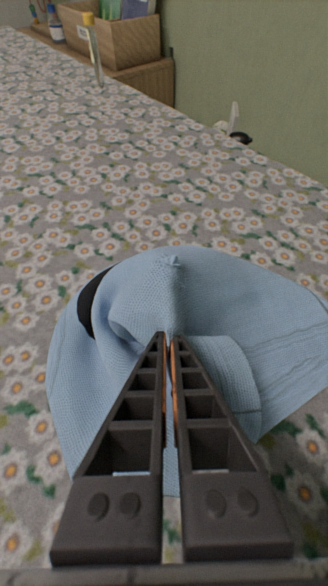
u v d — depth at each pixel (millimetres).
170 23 957
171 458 147
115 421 68
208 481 52
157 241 258
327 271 239
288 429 165
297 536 136
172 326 119
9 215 277
